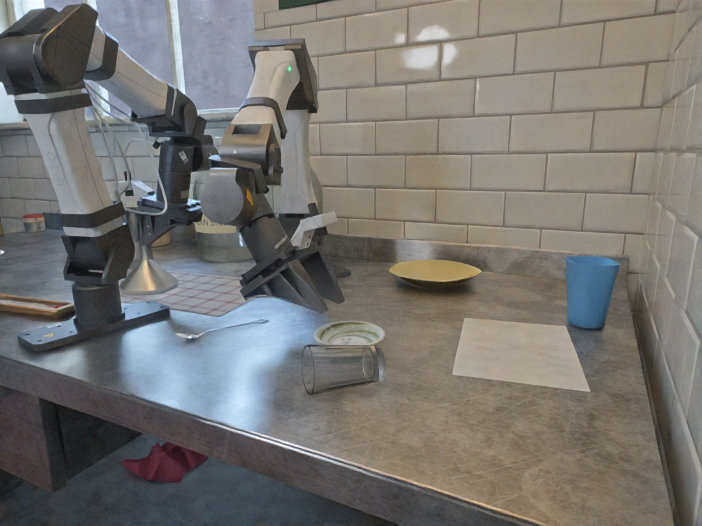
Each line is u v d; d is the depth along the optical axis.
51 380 0.593
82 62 0.628
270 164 0.654
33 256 1.265
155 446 1.550
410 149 1.087
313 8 1.124
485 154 1.017
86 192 0.670
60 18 0.606
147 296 0.891
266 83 0.724
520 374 0.564
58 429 0.680
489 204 1.033
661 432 0.530
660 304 0.621
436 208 1.090
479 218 1.049
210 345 0.660
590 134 0.922
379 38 1.068
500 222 1.031
